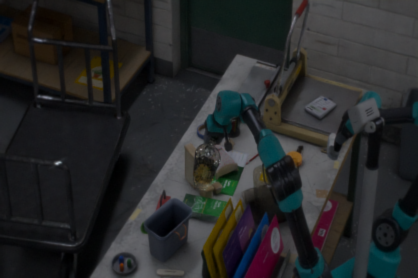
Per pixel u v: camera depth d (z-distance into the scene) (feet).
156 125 19.486
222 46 20.467
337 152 12.539
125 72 19.587
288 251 12.477
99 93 19.012
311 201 13.506
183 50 20.831
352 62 18.566
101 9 17.653
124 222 17.256
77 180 16.577
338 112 14.865
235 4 19.809
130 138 19.151
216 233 12.104
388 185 18.078
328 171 14.016
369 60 18.380
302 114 14.821
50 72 19.569
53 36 19.416
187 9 20.333
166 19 20.097
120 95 19.175
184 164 14.125
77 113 18.069
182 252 12.710
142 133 19.278
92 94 17.863
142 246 12.795
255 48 20.107
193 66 21.089
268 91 15.294
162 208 12.676
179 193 13.624
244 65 16.156
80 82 19.298
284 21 19.473
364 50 18.323
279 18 19.492
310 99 15.129
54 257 16.574
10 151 17.184
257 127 10.728
